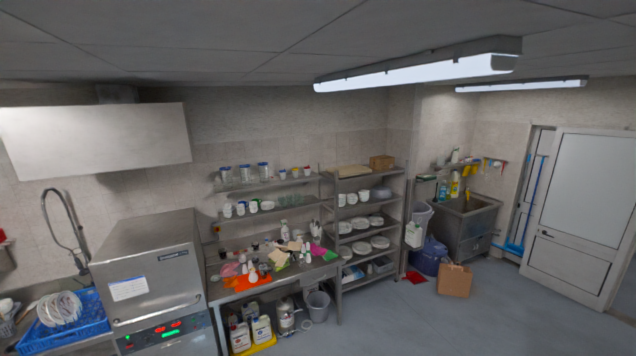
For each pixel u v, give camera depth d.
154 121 1.510
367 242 3.472
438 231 3.830
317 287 3.161
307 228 3.140
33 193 1.983
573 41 0.826
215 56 0.902
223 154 2.506
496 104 3.616
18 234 2.012
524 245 3.671
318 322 2.885
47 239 2.101
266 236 2.932
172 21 0.513
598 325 2.727
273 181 2.609
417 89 2.739
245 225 2.810
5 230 1.972
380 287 3.417
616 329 2.670
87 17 0.470
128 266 1.710
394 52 0.940
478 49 0.748
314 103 2.754
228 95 2.378
